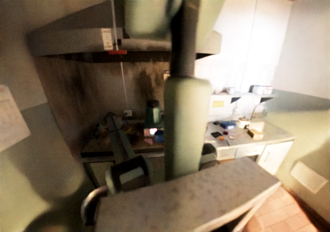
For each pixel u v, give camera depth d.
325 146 0.994
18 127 0.479
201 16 0.192
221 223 0.186
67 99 0.844
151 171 0.430
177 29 0.189
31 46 0.516
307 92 1.147
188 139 0.221
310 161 1.136
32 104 0.561
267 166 1.435
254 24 1.217
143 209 0.187
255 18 1.187
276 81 1.528
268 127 1.616
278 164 1.473
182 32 0.181
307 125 1.170
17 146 0.471
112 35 0.568
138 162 0.406
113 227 0.160
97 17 0.583
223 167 0.277
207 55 0.850
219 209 0.185
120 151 0.465
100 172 1.325
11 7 0.426
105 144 1.022
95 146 1.007
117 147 0.487
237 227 0.296
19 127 0.484
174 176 0.268
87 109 1.130
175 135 0.218
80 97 1.017
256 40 1.304
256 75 1.506
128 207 0.190
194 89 0.180
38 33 0.498
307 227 0.972
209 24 0.228
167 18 0.194
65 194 0.749
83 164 0.969
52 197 0.637
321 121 1.027
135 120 1.514
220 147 1.099
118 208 0.187
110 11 0.619
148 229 0.159
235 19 1.173
